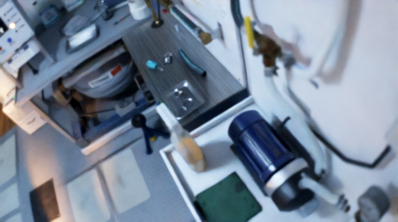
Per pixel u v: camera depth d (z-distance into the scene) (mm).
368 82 325
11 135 2522
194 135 881
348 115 421
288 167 593
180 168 838
